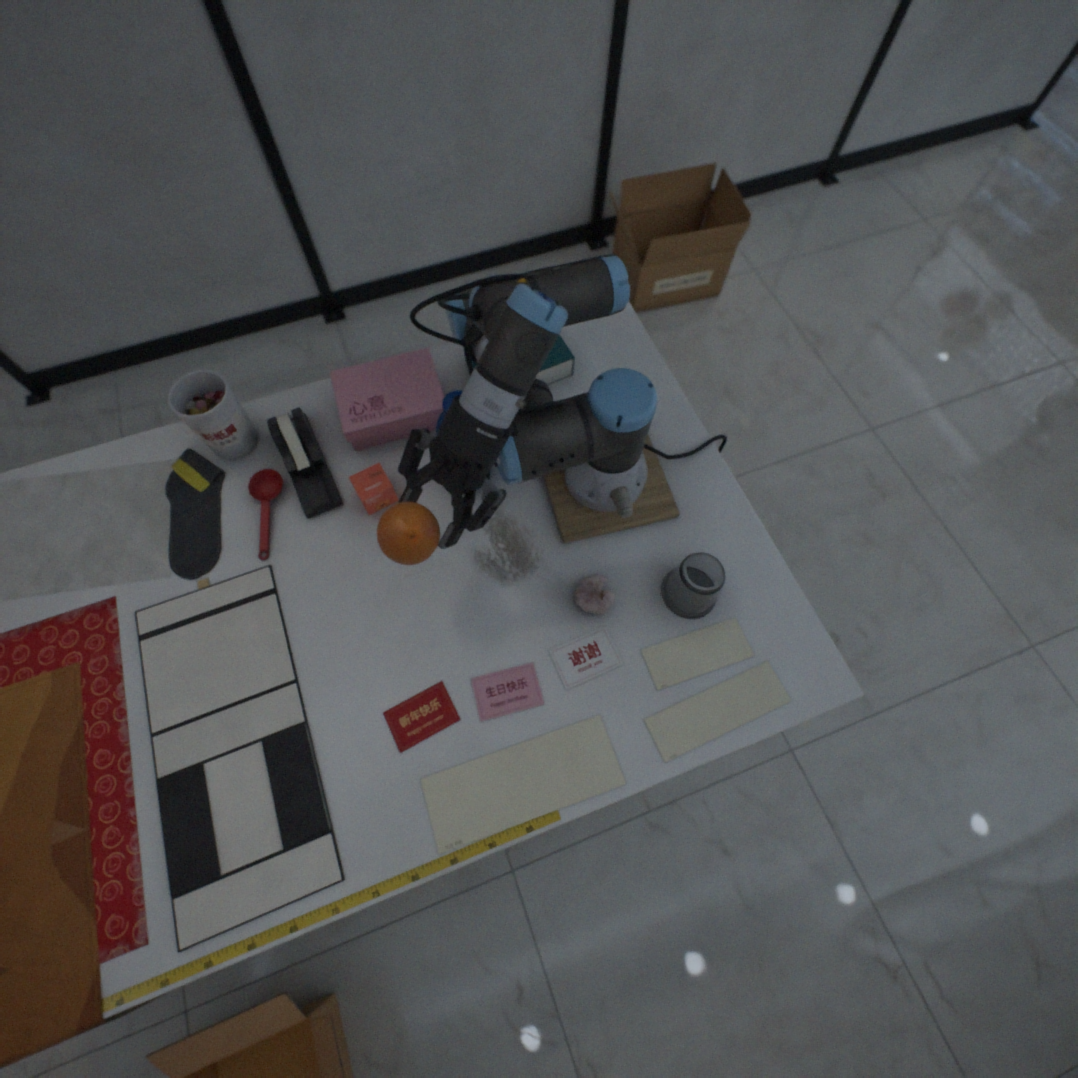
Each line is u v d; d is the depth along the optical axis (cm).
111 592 88.4
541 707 81.4
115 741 79.6
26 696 82.0
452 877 148.1
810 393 209.6
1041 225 244.7
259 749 78.9
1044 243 240.4
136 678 83.2
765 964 140.5
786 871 148.5
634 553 90.9
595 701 81.7
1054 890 146.7
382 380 97.4
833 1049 133.9
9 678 83.1
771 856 149.9
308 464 91.7
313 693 82.3
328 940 142.6
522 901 145.9
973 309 225.8
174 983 68.6
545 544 91.5
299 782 76.9
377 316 225.0
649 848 150.7
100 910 71.6
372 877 73.0
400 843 74.6
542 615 86.8
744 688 82.3
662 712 81.0
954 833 151.9
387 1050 134.0
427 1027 135.7
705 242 201.1
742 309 226.0
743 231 200.5
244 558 90.7
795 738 161.6
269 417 101.5
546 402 78.1
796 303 227.2
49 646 85.0
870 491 193.3
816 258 237.2
